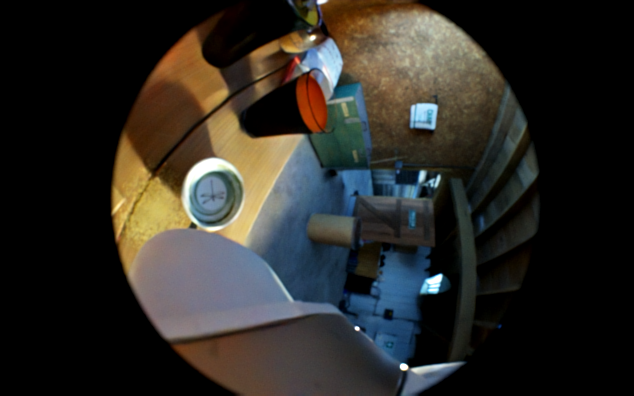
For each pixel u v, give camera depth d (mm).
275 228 1407
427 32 735
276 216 1416
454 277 2105
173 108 109
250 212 248
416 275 3852
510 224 906
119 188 63
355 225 1692
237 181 203
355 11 785
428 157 2030
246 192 238
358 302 3988
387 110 1677
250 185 245
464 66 826
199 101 139
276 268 1419
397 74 1254
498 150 1095
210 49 106
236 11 65
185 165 140
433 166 2126
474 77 852
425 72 1106
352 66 1336
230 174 194
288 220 1593
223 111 178
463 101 1145
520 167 748
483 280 1202
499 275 913
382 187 7833
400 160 2288
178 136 125
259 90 232
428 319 2678
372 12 754
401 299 3611
